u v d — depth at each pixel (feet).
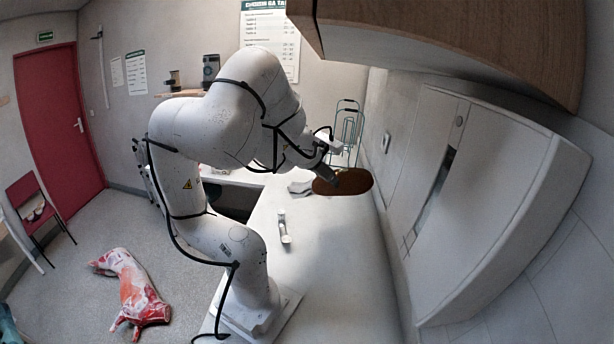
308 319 1.391
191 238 1.001
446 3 0.264
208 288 4.172
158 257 4.653
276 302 1.275
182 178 0.914
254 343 1.157
